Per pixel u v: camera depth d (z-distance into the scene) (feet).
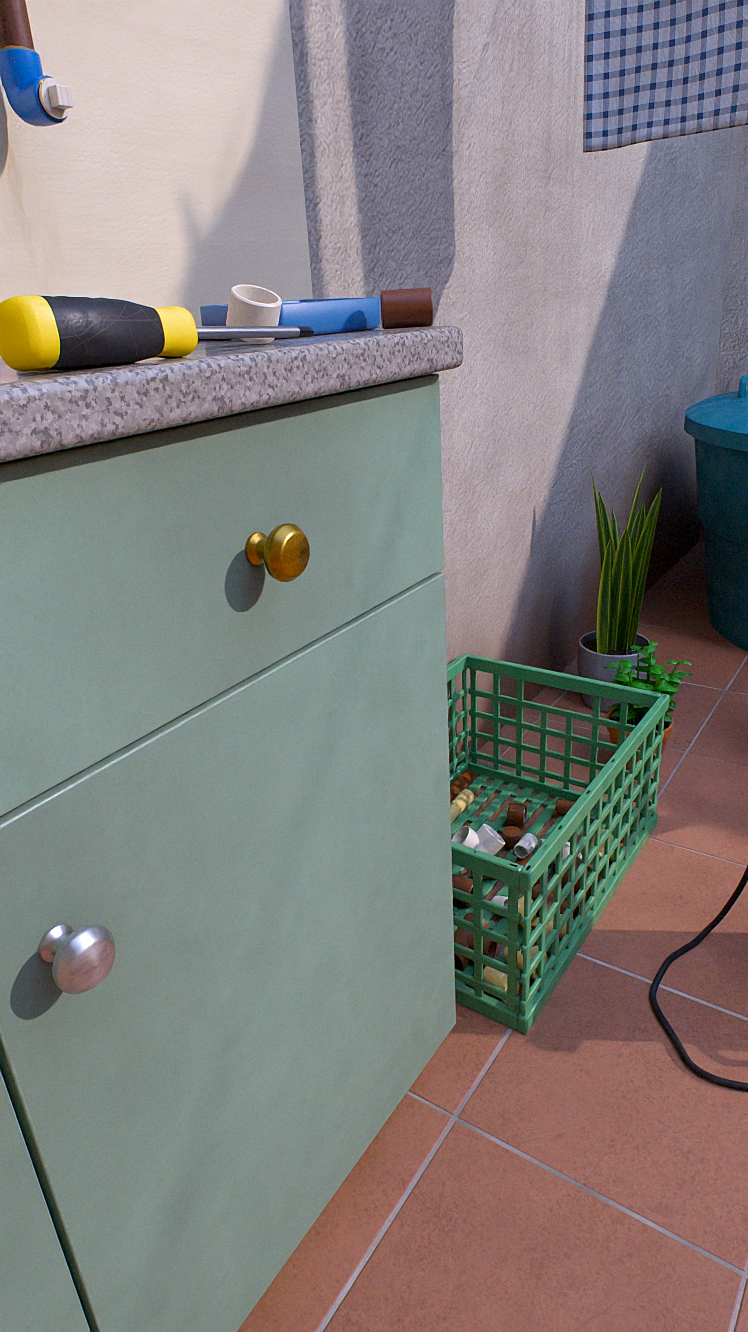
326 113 3.101
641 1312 2.382
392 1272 2.517
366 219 3.409
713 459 6.154
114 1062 1.572
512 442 4.907
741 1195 2.668
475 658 4.724
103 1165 1.600
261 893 1.859
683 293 7.085
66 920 1.412
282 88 2.898
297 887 1.974
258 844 1.816
